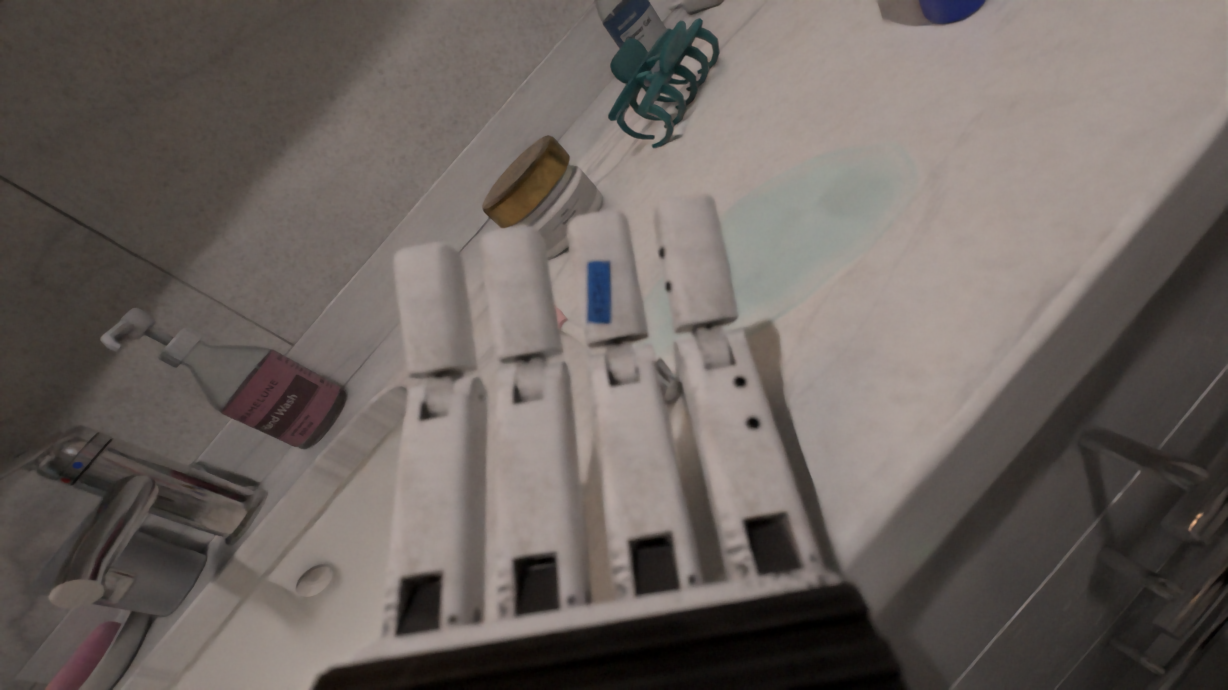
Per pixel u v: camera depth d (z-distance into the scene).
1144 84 0.113
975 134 0.139
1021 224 0.114
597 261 0.102
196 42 0.367
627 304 0.101
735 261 0.179
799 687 0.052
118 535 0.333
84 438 0.365
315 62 0.402
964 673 0.241
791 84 0.232
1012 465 0.165
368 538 0.453
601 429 0.093
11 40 0.326
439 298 0.103
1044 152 0.121
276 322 0.462
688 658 0.058
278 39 0.387
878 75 0.188
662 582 0.078
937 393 0.105
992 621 0.226
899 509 0.099
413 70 0.433
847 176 0.165
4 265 0.367
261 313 0.454
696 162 0.251
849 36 0.222
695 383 0.096
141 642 0.447
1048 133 0.123
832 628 0.058
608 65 0.488
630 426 0.092
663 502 0.084
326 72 0.408
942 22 0.179
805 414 0.124
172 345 0.370
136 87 0.362
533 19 0.458
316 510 0.424
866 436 0.110
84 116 0.356
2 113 0.337
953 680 0.236
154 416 0.447
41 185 0.360
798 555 0.079
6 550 0.435
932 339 0.113
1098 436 0.179
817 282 0.147
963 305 0.112
